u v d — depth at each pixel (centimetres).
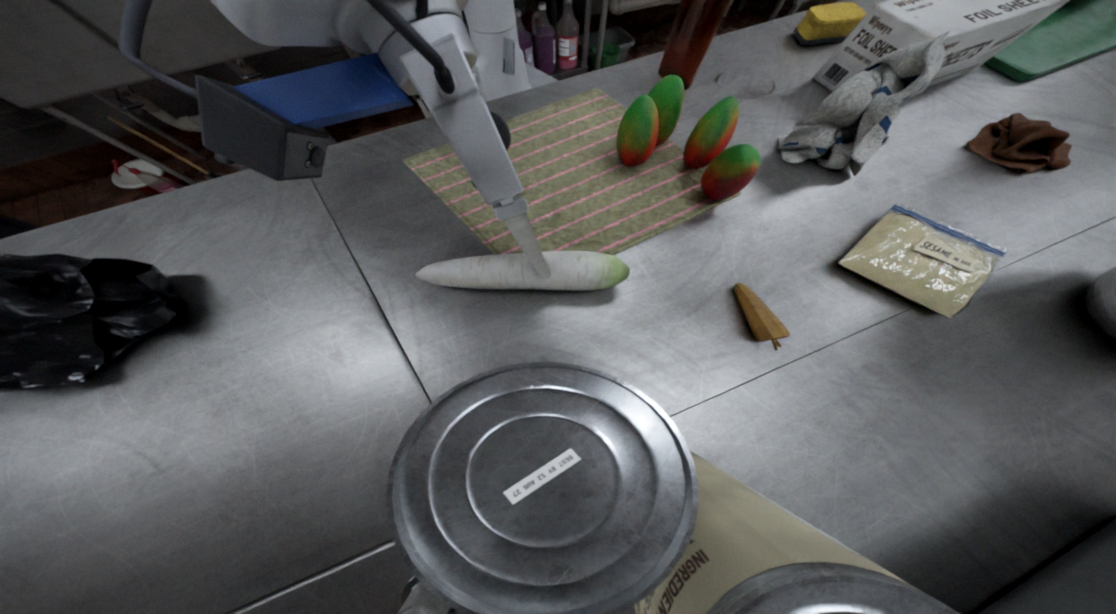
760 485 26.0
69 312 24.9
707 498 15.9
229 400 28.8
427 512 10.7
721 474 20.0
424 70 11.3
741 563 11.0
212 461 27.0
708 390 28.8
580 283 27.9
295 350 30.4
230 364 30.0
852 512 25.3
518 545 10.3
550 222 34.9
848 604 9.7
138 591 23.9
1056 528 24.8
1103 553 22.3
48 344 26.3
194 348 30.6
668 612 11.3
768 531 12.5
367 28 11.9
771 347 30.1
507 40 48.4
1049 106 41.1
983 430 27.4
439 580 10.0
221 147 13.5
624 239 34.0
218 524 25.4
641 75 43.8
